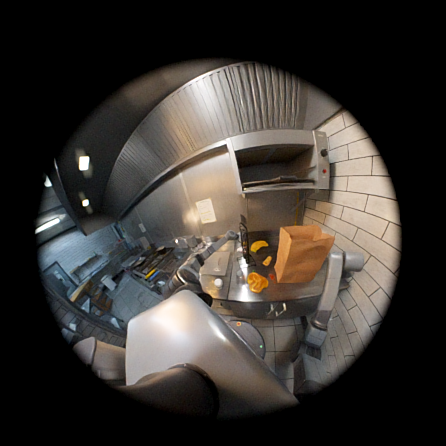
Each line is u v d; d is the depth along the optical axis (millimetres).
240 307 552
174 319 88
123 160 466
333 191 286
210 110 264
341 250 289
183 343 59
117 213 1330
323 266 392
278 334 575
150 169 677
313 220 576
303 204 663
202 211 1028
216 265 773
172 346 55
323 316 128
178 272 229
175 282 201
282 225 863
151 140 403
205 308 102
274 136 232
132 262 1244
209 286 591
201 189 882
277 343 493
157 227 1389
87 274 1166
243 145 305
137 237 1824
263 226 938
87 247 1308
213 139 492
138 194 989
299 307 418
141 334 62
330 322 229
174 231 1327
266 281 471
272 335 592
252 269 633
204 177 801
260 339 492
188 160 667
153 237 1587
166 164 678
